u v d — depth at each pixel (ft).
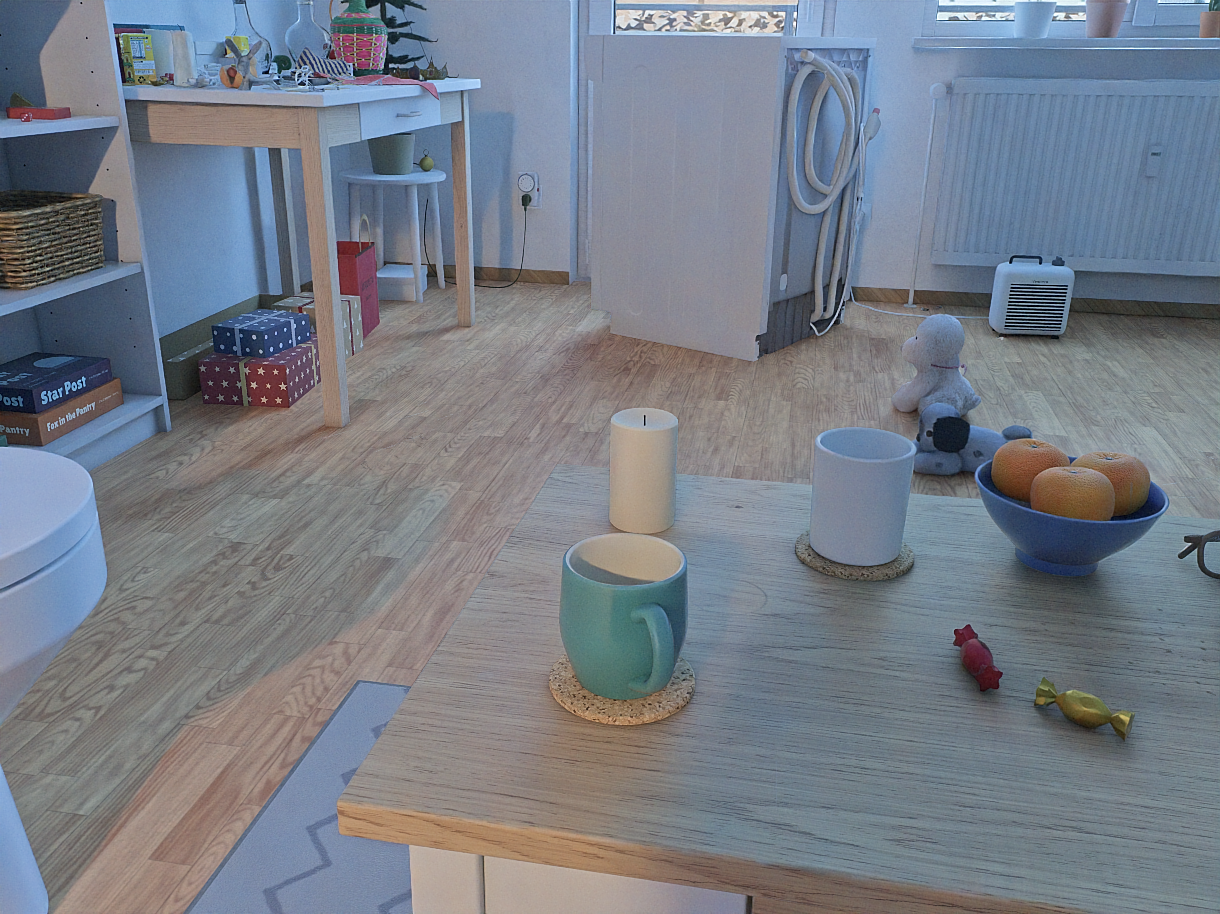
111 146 7.502
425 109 9.626
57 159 7.611
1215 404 9.282
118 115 7.414
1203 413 9.049
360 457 7.803
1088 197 11.712
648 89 10.160
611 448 3.159
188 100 7.585
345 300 10.112
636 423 3.174
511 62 12.668
